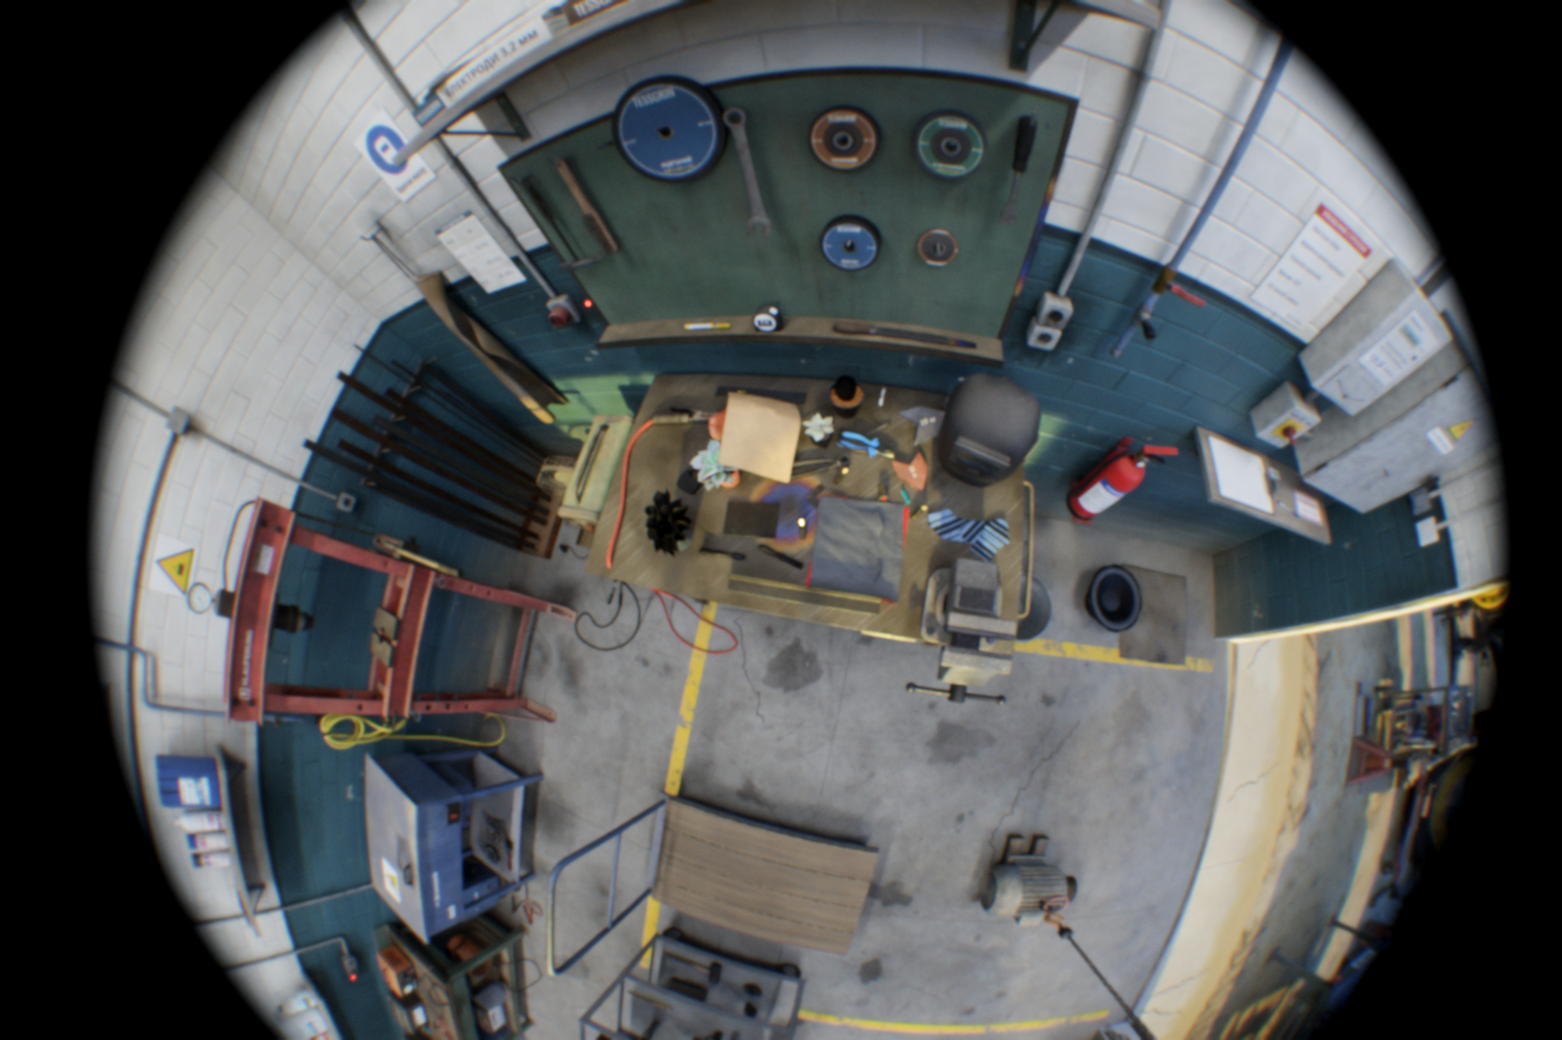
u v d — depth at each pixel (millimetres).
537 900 1558
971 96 321
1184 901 1040
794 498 1078
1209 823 1160
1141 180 340
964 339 848
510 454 1980
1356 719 912
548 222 626
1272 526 1068
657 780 1712
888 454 1057
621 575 1091
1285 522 693
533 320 1056
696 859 1407
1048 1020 973
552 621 2020
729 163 526
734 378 1224
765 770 1669
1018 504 985
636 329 1015
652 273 831
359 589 1128
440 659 1621
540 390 1503
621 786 1722
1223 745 1275
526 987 1279
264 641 516
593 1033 669
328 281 637
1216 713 1339
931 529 1002
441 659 1629
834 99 381
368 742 1112
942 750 1586
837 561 1001
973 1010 1107
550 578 2096
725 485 1096
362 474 1042
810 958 1352
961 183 486
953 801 1511
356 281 706
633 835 1642
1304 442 567
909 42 268
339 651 1012
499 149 439
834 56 314
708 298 908
